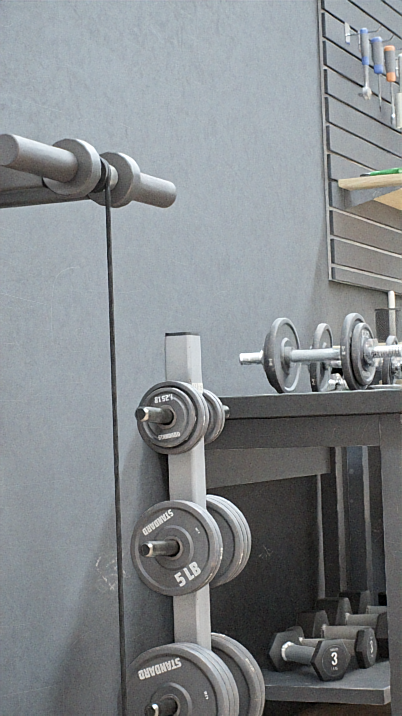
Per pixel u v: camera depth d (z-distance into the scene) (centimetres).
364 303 444.6
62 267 283.0
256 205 372.0
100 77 300.7
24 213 271.5
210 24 351.9
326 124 419.7
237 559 270.2
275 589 370.6
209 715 256.6
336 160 422.0
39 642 268.7
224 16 359.7
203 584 261.3
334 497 391.2
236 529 270.1
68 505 280.5
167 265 324.3
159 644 311.7
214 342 344.8
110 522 295.1
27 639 265.1
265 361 316.1
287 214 391.0
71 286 285.8
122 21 310.8
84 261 290.9
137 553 265.8
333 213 417.5
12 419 264.3
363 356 312.3
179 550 263.1
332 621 355.7
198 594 266.2
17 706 261.0
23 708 262.8
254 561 359.5
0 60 266.7
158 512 264.9
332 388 368.4
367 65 433.0
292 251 393.0
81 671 281.8
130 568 301.7
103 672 289.5
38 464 271.5
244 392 359.2
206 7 350.3
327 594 391.2
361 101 445.1
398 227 472.5
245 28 371.4
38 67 278.7
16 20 272.4
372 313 451.0
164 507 264.2
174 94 332.0
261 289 372.2
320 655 309.2
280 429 304.5
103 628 290.3
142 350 311.5
